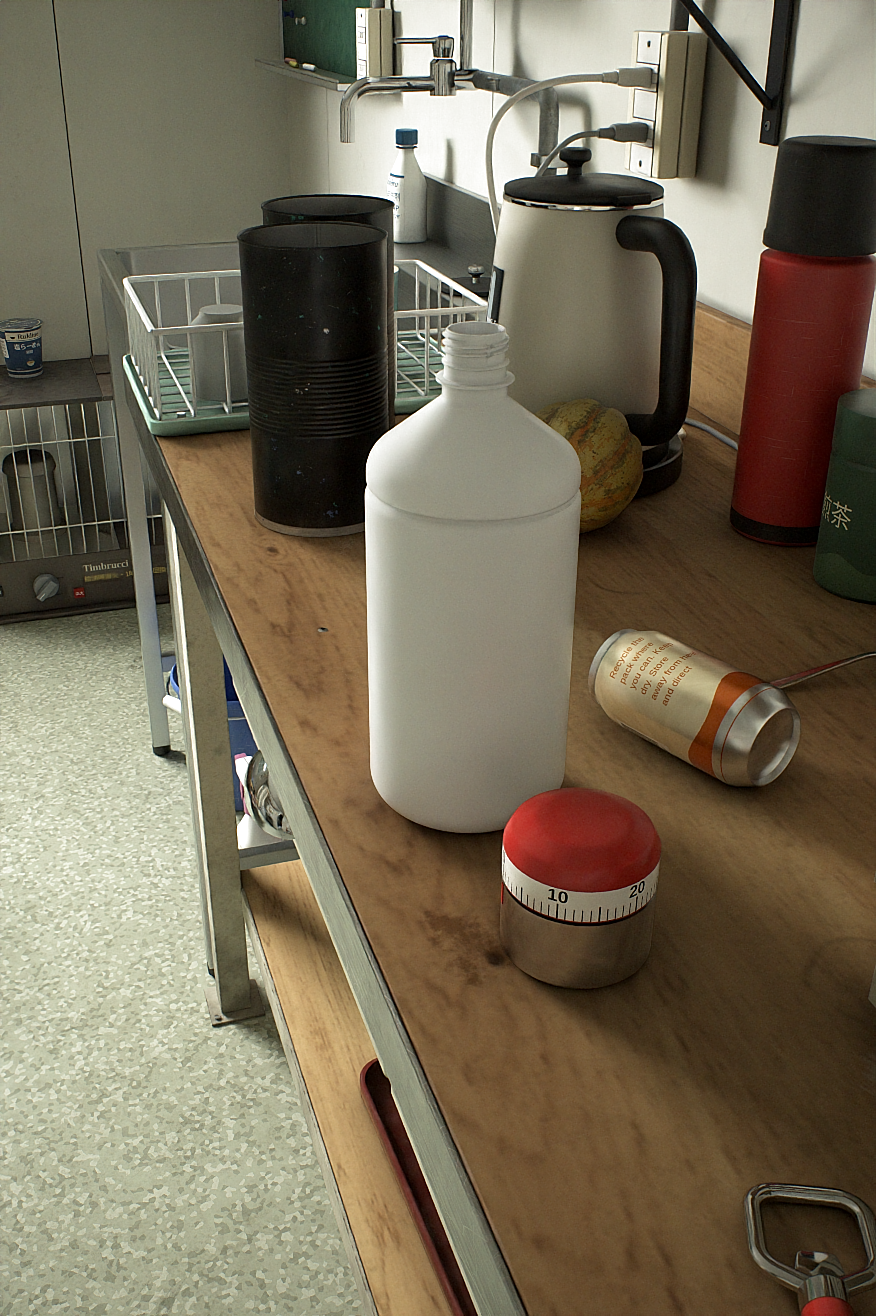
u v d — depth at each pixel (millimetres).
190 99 2724
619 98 1338
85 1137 1502
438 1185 459
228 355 1141
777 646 769
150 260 1872
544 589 543
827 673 739
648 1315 383
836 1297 370
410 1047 480
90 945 1802
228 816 1545
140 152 2740
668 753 663
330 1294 1323
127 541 2701
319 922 1542
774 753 627
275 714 696
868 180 793
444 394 536
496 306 965
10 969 1757
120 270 1728
